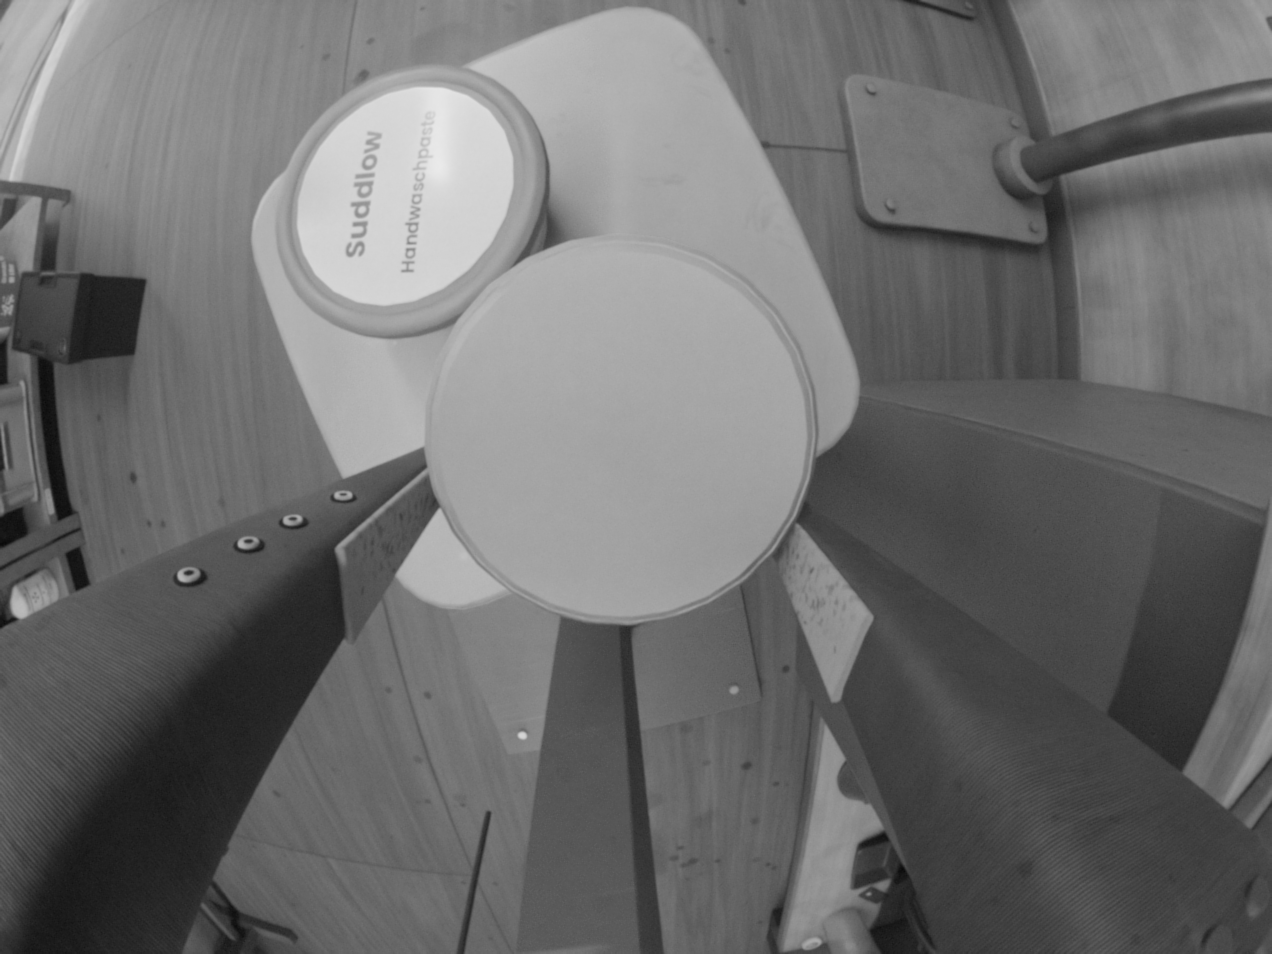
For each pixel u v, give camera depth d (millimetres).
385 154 168
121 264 782
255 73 726
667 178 252
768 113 825
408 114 165
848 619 62
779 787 1118
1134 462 240
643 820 513
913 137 799
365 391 265
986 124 791
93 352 688
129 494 893
